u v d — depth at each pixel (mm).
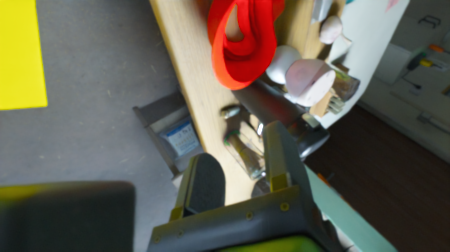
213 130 505
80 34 1083
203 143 523
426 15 2069
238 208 113
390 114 1867
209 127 490
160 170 2091
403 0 800
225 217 114
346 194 1556
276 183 117
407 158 1682
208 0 312
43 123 1225
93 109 1347
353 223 876
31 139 1237
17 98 402
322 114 859
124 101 1439
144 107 1560
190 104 419
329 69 382
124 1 1110
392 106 1916
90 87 1260
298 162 146
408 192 1533
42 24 978
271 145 137
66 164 1461
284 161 125
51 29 1003
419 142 1734
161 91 1565
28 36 361
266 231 98
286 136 155
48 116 1215
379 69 2052
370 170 1648
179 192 158
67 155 1426
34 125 1203
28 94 409
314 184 982
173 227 130
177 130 1504
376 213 1469
